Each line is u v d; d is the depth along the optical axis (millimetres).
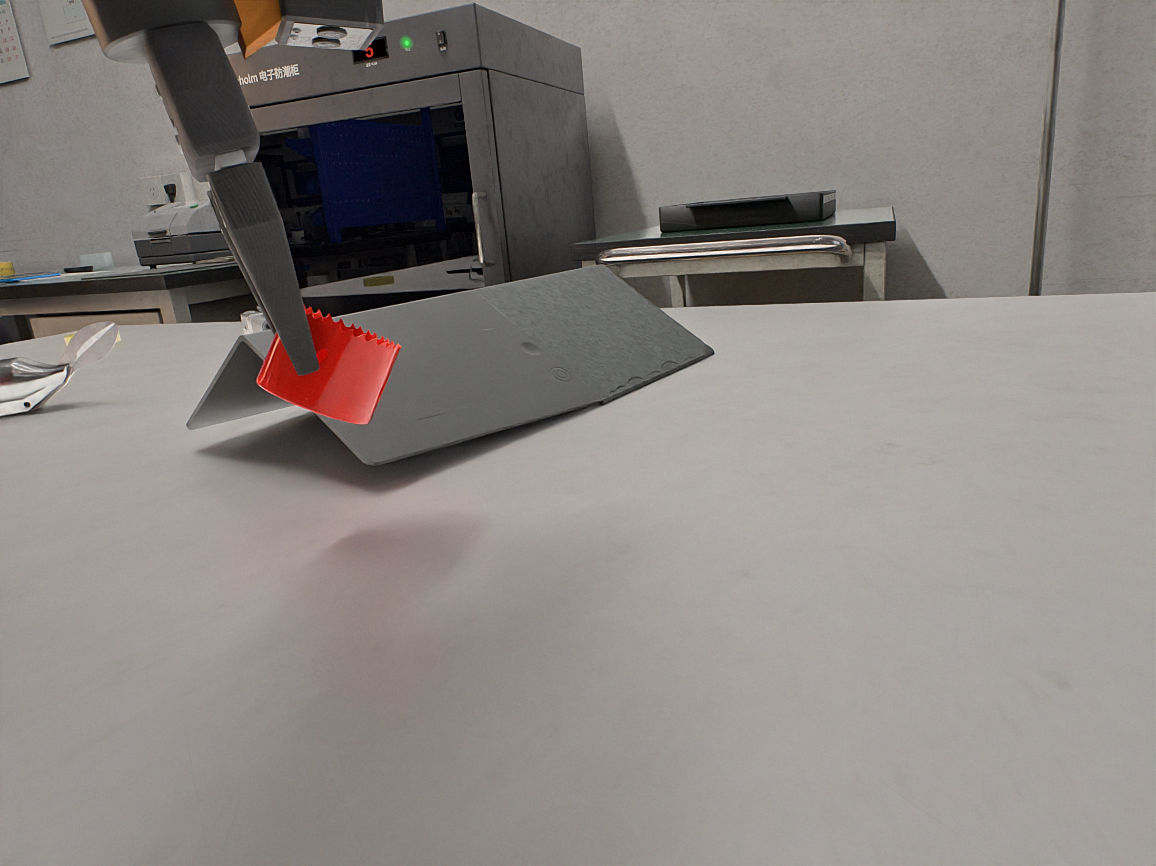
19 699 265
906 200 1628
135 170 2386
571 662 258
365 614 302
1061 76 1468
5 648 301
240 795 210
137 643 296
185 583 344
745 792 195
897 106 1582
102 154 2416
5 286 1691
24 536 420
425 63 1313
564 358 607
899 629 259
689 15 1675
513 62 1386
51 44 2345
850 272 1712
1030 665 234
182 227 1939
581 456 469
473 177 1345
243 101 282
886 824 181
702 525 355
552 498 405
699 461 441
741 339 794
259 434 590
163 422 659
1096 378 535
